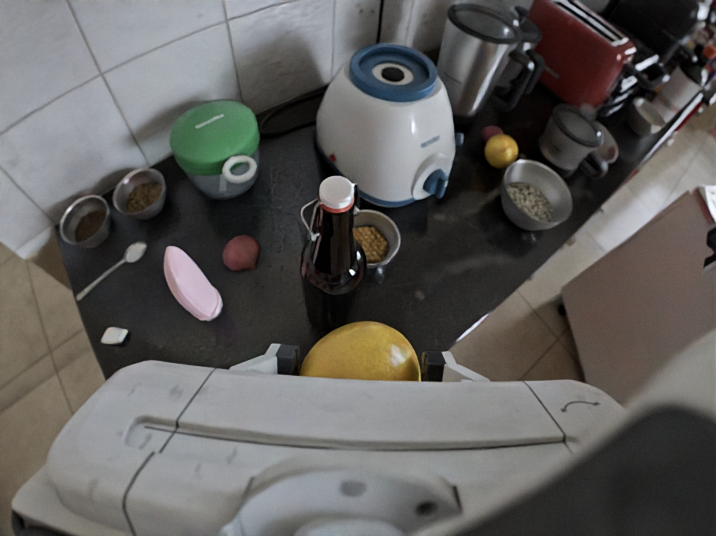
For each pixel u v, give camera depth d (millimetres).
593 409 113
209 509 71
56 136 404
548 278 1559
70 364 1167
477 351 1381
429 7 680
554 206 594
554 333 1447
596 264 1197
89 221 492
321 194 252
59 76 347
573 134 565
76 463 74
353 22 605
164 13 385
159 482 75
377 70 474
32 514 65
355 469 73
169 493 73
